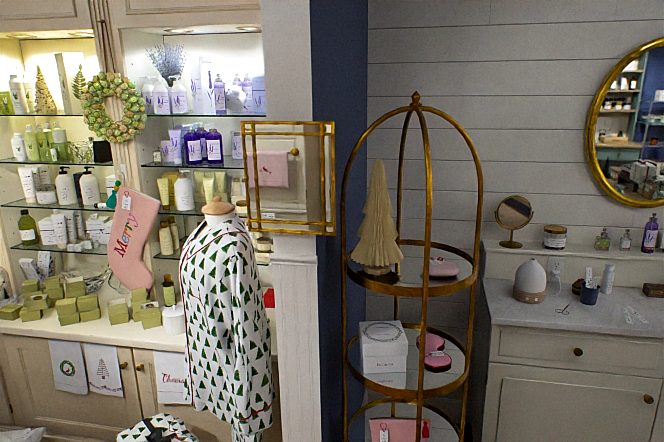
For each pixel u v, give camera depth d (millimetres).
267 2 1122
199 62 2022
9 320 2214
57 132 2287
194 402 1628
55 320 2208
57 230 2334
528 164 2109
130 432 1903
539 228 2183
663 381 1810
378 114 2173
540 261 2111
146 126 2139
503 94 2045
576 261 2080
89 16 1915
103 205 2226
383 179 1326
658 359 1785
